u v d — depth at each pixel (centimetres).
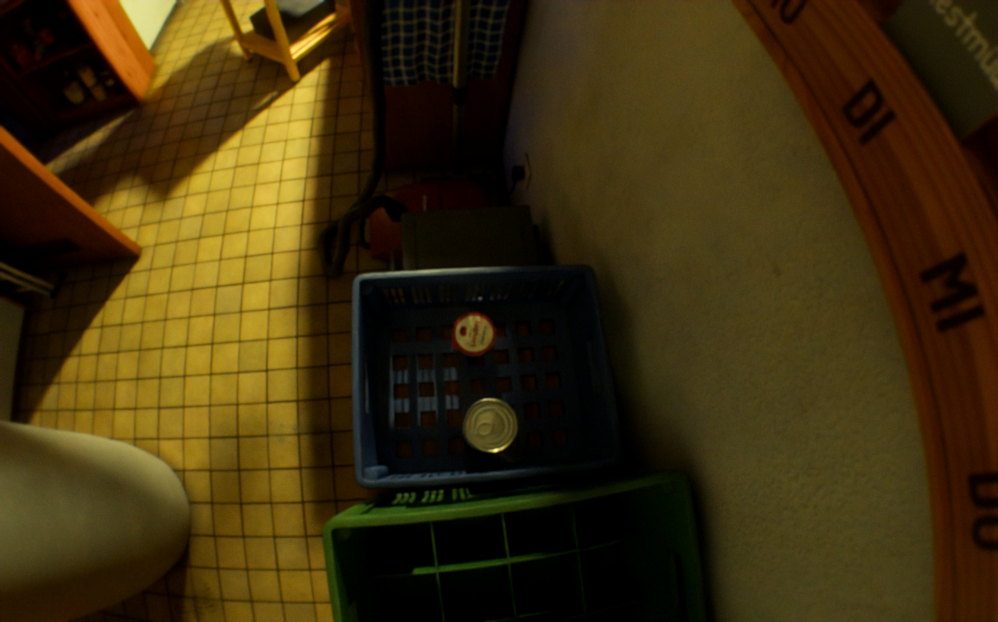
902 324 15.6
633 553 56.4
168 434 117.5
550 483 60.0
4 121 151.9
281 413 124.5
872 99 15.2
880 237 16.5
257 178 150.1
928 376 14.2
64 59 136.4
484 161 157.9
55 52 115.3
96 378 119.3
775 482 32.0
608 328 70.3
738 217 35.4
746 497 36.0
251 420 122.6
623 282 62.7
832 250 25.1
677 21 38.4
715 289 40.3
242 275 137.3
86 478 69.4
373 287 62.1
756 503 34.5
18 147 70.9
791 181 28.2
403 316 72.9
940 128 11.9
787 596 28.8
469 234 98.1
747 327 35.7
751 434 35.6
